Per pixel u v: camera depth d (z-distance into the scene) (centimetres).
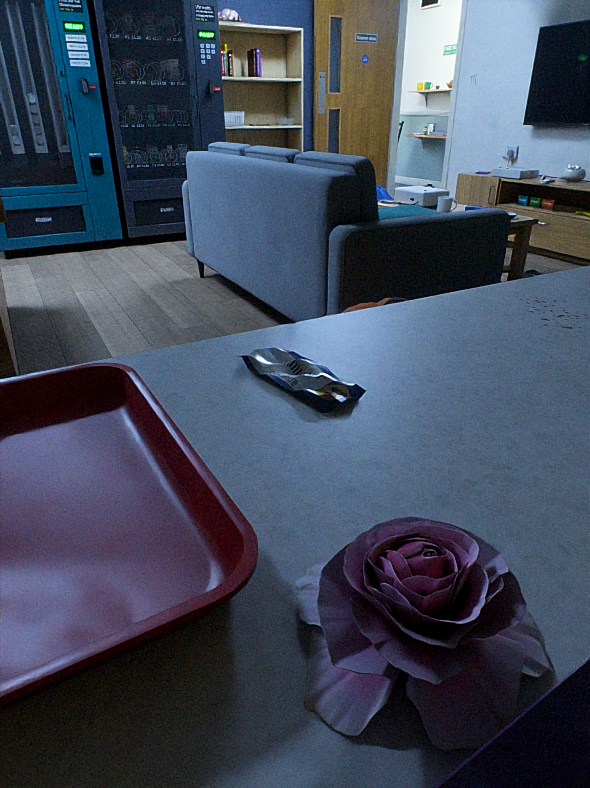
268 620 24.5
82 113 377.0
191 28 387.9
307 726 20.2
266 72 500.6
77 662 19.9
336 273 190.3
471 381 46.2
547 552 28.2
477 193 431.8
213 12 390.5
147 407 37.9
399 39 534.8
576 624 24.2
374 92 540.8
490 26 434.3
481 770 13.8
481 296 67.6
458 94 478.0
